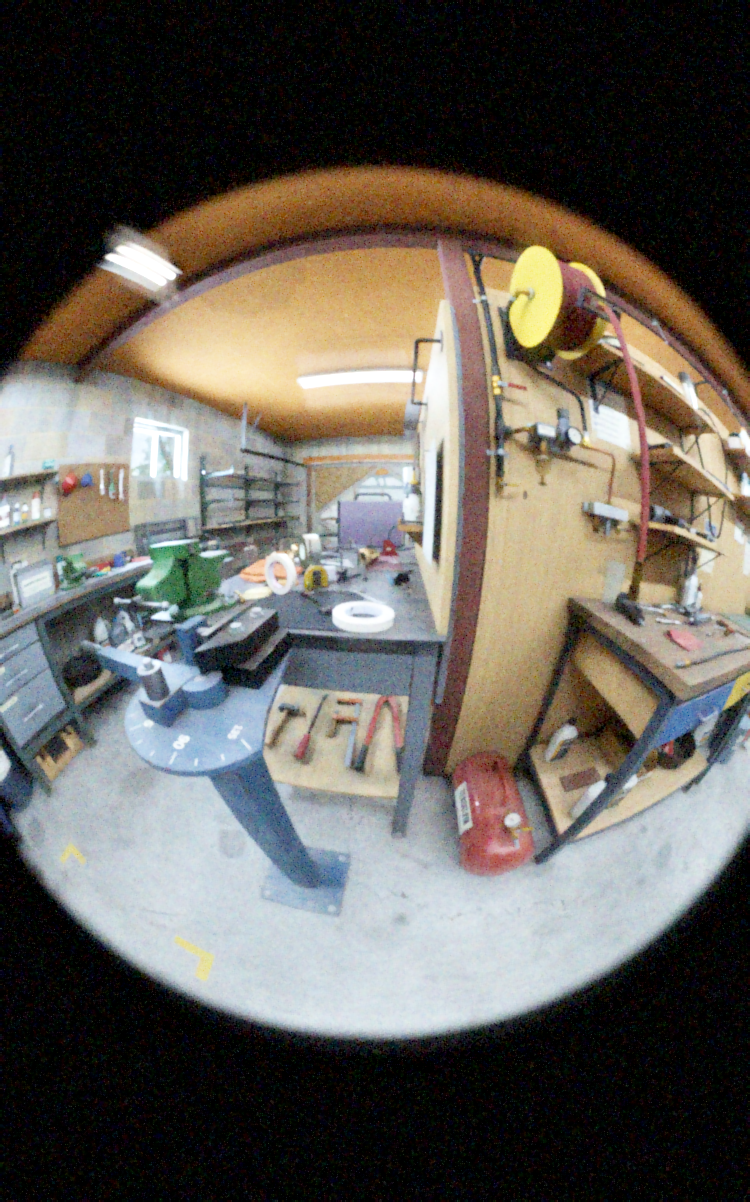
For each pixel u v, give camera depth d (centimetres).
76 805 44.4
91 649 32.8
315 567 79.9
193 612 56.4
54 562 93.4
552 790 73.1
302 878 51.3
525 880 52.0
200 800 83.6
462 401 40.7
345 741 106.9
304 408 300.1
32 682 50.7
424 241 36.9
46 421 47.8
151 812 67.2
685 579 68.2
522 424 63.3
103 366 71.6
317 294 88.3
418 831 82.5
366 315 115.7
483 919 40.6
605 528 66.7
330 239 35.9
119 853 38.4
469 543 77.6
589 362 43.9
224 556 68.5
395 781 87.2
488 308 46.6
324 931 39.4
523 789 95.5
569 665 86.5
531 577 78.2
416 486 83.4
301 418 339.2
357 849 74.7
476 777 82.4
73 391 58.9
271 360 166.6
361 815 90.5
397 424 381.4
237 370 170.5
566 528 71.8
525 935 28.1
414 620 59.0
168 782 86.8
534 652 86.1
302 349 156.7
